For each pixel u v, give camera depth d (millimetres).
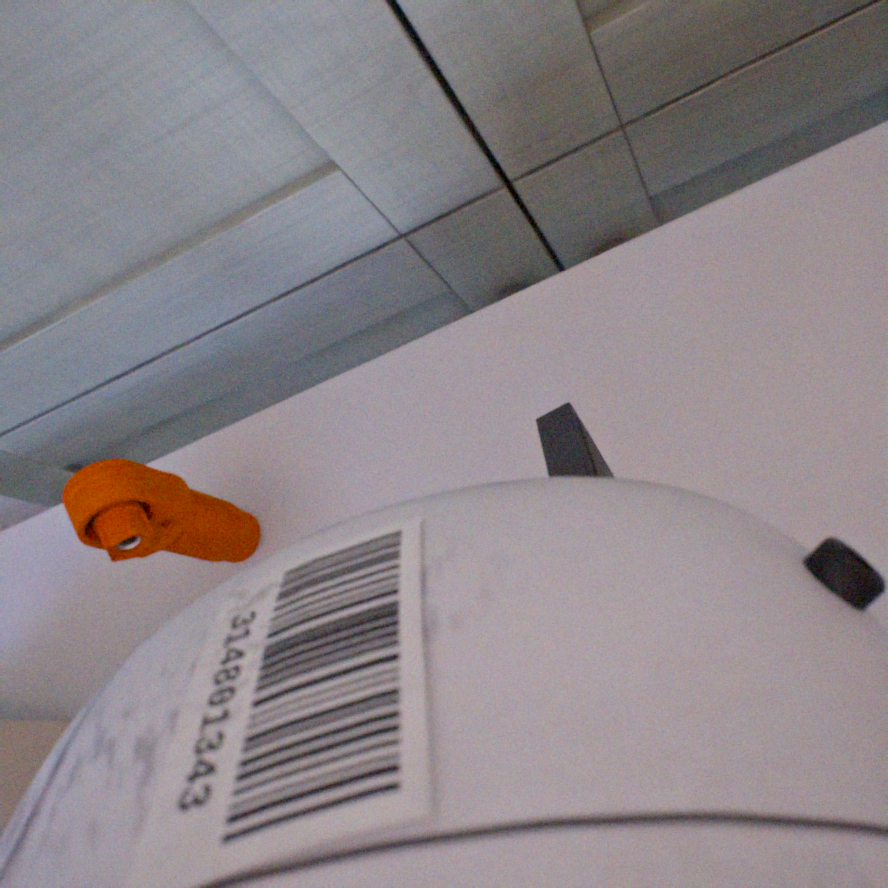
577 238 444
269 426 386
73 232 372
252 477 382
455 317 505
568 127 366
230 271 408
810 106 388
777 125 395
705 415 298
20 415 488
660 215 454
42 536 431
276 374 522
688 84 358
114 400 495
